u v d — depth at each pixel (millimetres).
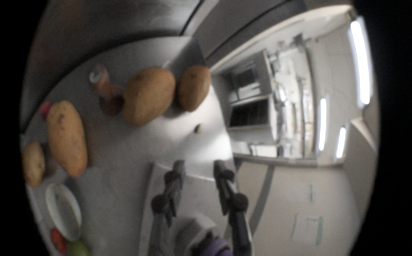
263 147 2102
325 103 1264
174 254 169
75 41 50
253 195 876
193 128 265
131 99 121
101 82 72
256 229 580
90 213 85
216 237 212
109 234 102
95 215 92
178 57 247
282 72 2862
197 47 294
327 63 756
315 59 1386
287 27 481
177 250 166
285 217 493
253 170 1161
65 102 53
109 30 106
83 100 101
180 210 204
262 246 436
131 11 109
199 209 239
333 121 865
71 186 65
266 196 770
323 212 222
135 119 131
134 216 150
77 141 70
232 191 61
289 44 1118
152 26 178
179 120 240
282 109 2874
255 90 3135
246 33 654
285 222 461
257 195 848
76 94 88
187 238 175
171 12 168
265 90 1327
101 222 98
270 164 1047
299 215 406
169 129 222
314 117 2221
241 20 688
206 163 287
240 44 737
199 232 182
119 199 137
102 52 132
